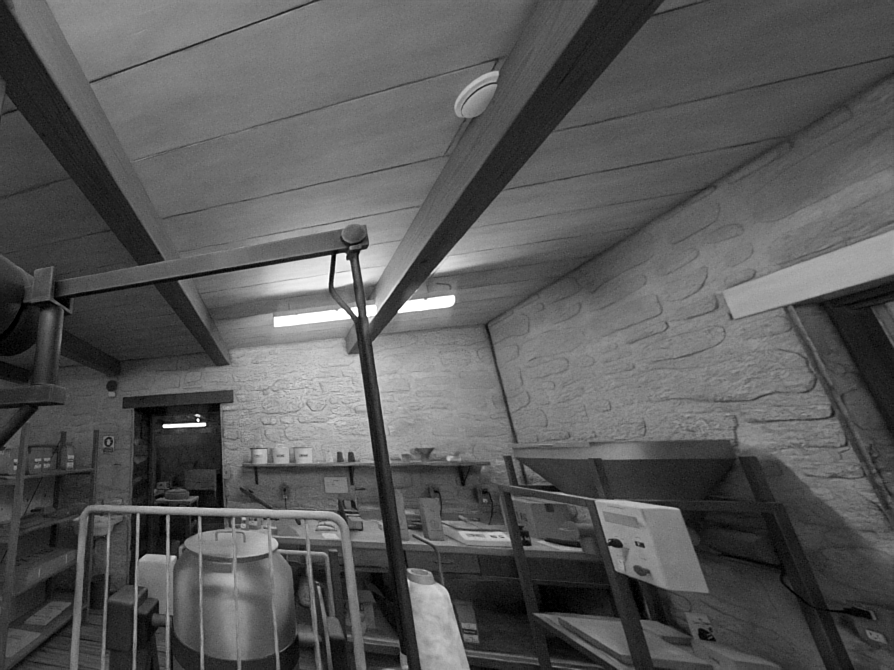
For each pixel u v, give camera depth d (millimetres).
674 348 1599
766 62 972
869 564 1108
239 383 3506
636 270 1740
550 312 2295
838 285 1123
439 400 2952
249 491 3063
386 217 1597
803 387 1216
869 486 1100
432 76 992
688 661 1338
